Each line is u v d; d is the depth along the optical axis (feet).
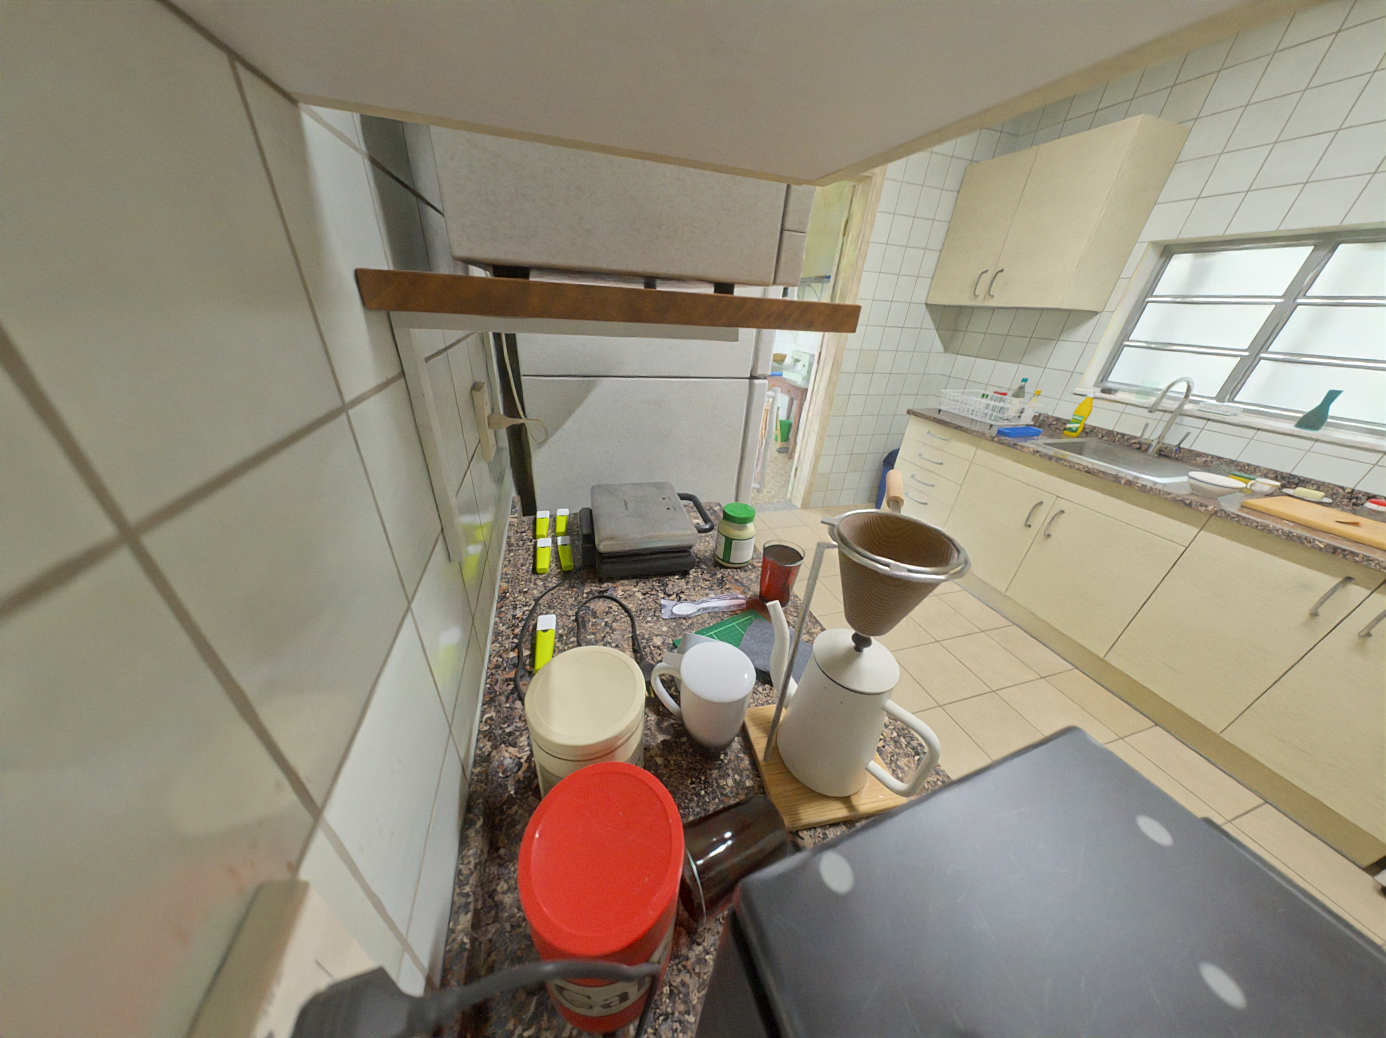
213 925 0.426
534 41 0.496
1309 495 4.923
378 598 0.857
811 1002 0.474
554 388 3.263
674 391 3.554
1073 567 6.039
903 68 0.501
